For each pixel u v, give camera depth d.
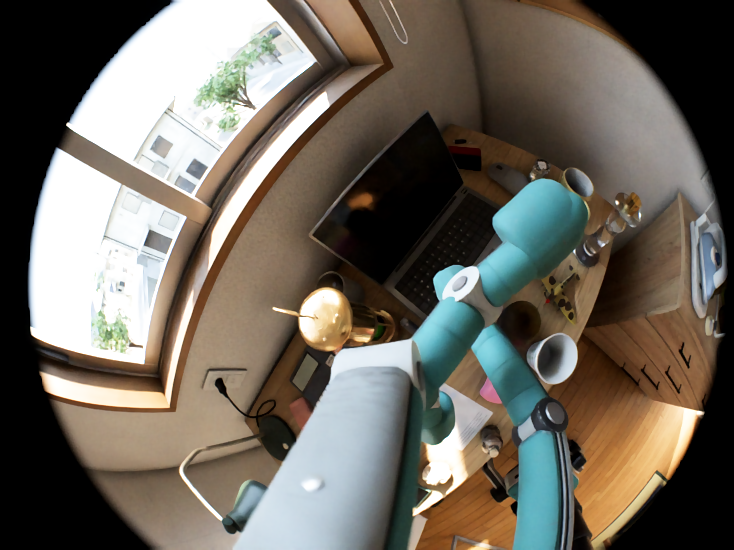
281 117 0.324
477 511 0.738
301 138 0.293
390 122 0.413
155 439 0.276
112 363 0.209
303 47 0.251
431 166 0.394
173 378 0.300
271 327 0.498
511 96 0.497
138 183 0.175
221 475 0.492
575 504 0.211
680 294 0.150
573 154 0.512
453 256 0.454
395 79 0.337
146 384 0.287
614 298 0.547
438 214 0.476
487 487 0.782
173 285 0.320
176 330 0.316
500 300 0.054
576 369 0.790
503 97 0.526
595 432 0.618
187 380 0.343
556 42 0.171
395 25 0.225
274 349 0.549
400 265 0.485
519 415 0.052
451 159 0.412
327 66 0.315
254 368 0.518
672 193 0.178
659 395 0.327
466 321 0.054
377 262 0.445
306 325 0.280
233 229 0.296
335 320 0.268
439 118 0.519
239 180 0.325
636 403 0.516
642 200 0.345
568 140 0.479
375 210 0.379
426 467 0.361
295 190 0.358
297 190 0.361
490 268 0.054
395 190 0.379
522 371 0.061
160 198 0.225
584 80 0.220
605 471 0.456
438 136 0.363
